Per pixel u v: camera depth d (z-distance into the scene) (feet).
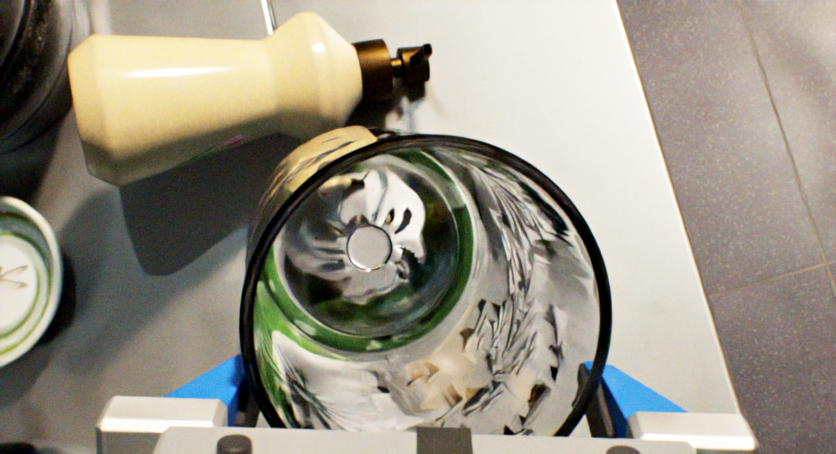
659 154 1.984
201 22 2.254
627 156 1.997
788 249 4.925
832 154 4.940
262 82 1.957
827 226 4.899
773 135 5.016
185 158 1.974
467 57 2.101
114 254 2.223
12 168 2.312
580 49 2.049
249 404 0.849
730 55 5.119
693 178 5.076
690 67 5.156
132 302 2.197
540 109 2.050
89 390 2.191
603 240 1.985
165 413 0.744
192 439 0.693
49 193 2.281
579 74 2.042
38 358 2.230
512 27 2.088
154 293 2.188
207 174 2.199
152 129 1.903
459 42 2.109
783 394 4.839
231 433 0.701
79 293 2.229
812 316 4.858
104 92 1.869
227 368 0.878
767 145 5.016
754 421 4.852
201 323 2.153
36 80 2.092
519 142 2.051
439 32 2.122
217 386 0.834
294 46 1.960
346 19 2.175
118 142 1.888
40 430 2.204
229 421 0.801
